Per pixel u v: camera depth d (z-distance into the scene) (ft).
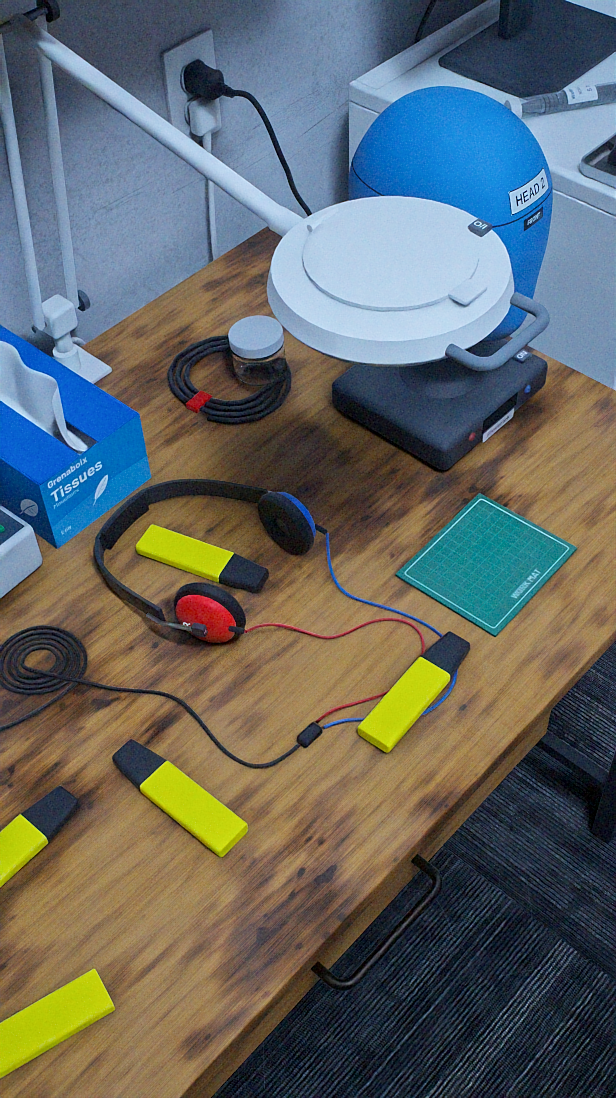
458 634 3.476
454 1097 4.964
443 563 3.636
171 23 4.068
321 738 3.268
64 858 3.068
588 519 3.741
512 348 2.583
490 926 5.429
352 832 3.084
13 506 3.787
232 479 3.911
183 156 3.021
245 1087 5.021
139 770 3.180
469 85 4.688
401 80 4.732
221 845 3.031
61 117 3.925
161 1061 2.735
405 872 3.261
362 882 2.996
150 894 2.996
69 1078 2.719
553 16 4.922
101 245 4.346
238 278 4.597
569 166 4.300
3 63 3.261
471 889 5.546
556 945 5.361
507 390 3.944
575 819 5.753
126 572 3.674
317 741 3.263
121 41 3.950
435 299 2.615
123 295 4.562
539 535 3.694
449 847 5.685
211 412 4.093
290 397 4.154
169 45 4.110
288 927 2.928
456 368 3.895
